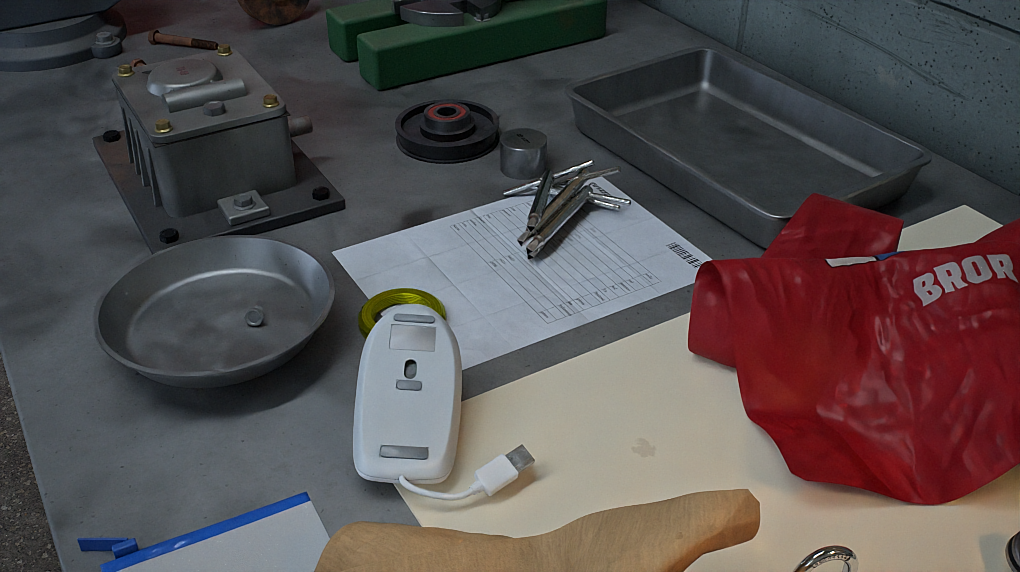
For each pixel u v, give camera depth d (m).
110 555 0.525
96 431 0.599
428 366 0.580
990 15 0.799
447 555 0.485
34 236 0.772
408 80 0.986
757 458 0.576
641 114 0.927
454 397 0.571
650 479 0.563
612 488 0.558
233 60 0.843
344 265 0.738
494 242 0.762
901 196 0.803
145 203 0.791
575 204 0.772
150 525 0.541
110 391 0.628
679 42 1.074
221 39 1.085
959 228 0.771
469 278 0.724
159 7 1.163
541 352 0.657
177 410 0.614
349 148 0.884
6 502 1.742
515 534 0.532
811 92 0.973
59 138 0.902
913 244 0.754
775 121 0.909
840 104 0.964
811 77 0.987
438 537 0.494
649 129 0.903
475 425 0.599
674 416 0.604
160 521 0.543
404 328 0.593
